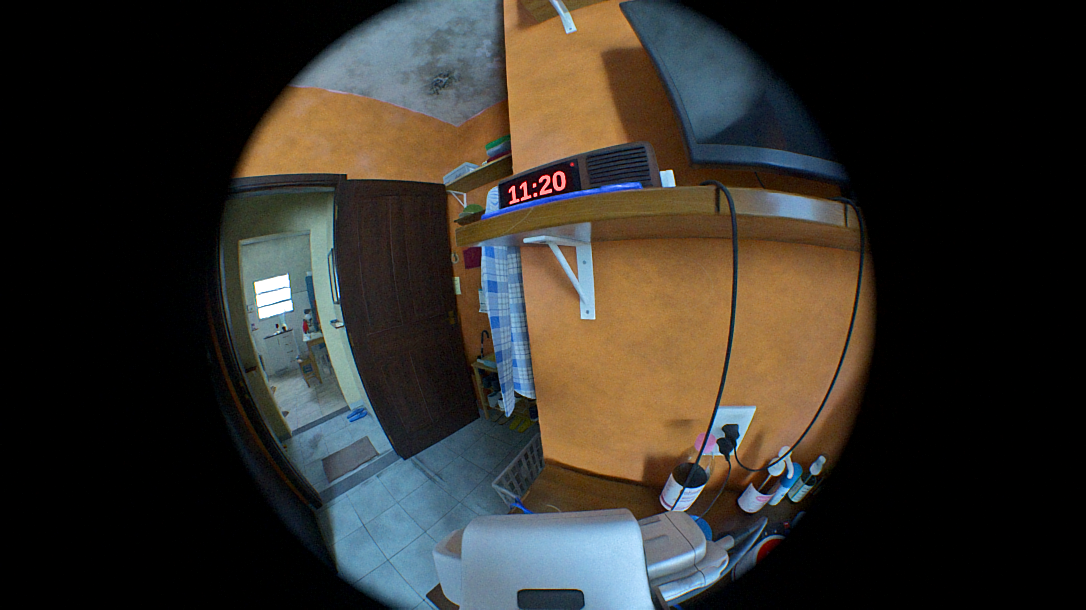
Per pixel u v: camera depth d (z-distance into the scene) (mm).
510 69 298
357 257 1048
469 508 922
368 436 1440
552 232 184
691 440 297
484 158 1580
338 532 436
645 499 305
